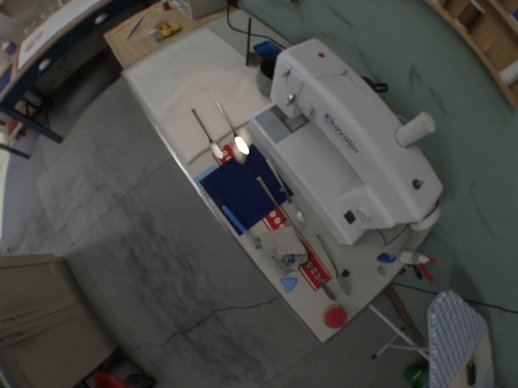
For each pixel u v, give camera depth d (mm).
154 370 1072
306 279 498
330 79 274
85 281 1147
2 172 1229
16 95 681
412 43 301
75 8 662
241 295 1185
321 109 301
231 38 606
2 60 624
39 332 580
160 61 582
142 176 1272
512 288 292
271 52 595
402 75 385
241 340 1140
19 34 613
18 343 421
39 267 843
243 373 1100
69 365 609
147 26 640
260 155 540
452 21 167
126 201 1244
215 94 564
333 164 467
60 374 520
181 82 568
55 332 678
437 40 245
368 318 1176
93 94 1364
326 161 467
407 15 259
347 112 267
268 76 568
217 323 1153
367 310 1185
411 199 252
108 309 1127
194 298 1172
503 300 334
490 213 334
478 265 429
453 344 357
